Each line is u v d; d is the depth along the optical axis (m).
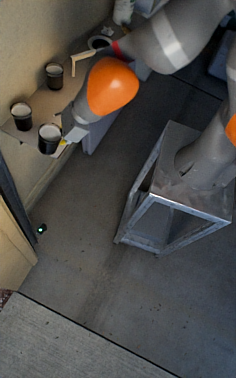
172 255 1.937
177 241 1.518
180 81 2.825
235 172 1.035
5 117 1.040
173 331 1.708
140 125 2.431
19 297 1.615
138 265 1.854
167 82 2.774
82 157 2.152
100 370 1.534
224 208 1.083
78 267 1.765
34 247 1.764
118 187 2.097
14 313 1.572
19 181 1.491
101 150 2.220
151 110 2.545
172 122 1.238
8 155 1.218
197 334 1.730
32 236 1.593
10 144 1.184
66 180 2.031
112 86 0.616
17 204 1.089
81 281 1.730
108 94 0.635
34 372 1.468
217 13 0.540
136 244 1.776
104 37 1.387
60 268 1.739
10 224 0.899
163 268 1.880
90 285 1.730
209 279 1.913
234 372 1.675
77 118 0.753
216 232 2.097
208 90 2.854
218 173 1.023
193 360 1.657
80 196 1.996
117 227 1.947
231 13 2.985
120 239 1.743
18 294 1.621
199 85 2.860
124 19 1.455
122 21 1.465
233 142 0.816
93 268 1.782
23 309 1.591
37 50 1.019
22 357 1.487
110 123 2.301
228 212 1.078
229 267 1.987
